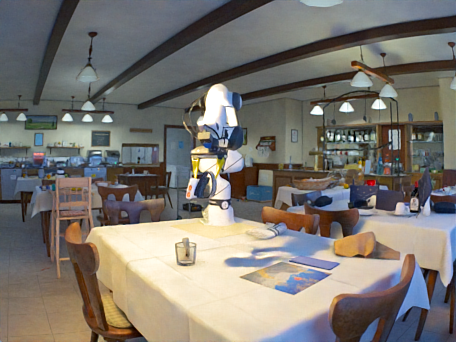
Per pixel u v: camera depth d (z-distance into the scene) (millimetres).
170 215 6380
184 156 13096
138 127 9501
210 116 1233
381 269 971
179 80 6562
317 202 2403
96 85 6674
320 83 6023
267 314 712
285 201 3941
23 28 3024
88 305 1185
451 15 2423
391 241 1708
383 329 704
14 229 4298
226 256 1189
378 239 1792
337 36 3816
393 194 2118
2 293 2047
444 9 2348
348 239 1180
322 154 5862
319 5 1830
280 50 4579
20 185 4826
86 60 4803
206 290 862
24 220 4942
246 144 9567
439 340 1468
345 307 627
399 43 3685
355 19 3200
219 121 1227
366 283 863
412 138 5940
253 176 9055
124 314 1214
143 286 965
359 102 7174
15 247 3389
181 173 5558
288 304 764
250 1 2752
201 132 1189
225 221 1745
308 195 2982
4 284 2233
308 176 5943
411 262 827
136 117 9450
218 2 3051
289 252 1235
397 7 2650
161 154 9976
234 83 6849
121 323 1130
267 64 4910
